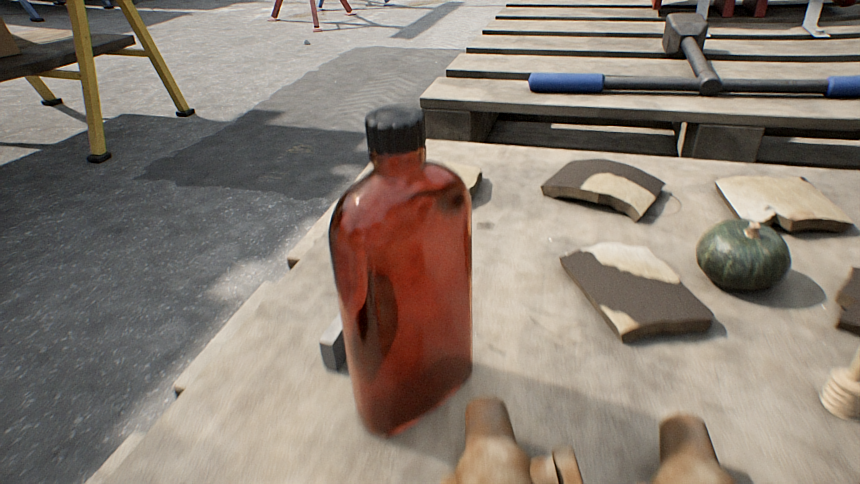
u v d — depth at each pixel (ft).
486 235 1.897
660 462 1.057
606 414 1.242
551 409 1.258
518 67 3.506
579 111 2.880
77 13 5.629
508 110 2.978
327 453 1.179
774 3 4.875
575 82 2.979
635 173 2.109
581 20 4.771
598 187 1.988
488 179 2.267
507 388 1.313
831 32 3.900
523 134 3.822
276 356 1.431
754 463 1.130
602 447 1.170
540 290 1.627
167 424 1.260
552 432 1.205
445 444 1.188
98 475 1.204
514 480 0.949
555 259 1.760
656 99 2.892
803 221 1.800
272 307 1.602
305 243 1.964
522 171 2.320
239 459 1.175
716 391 1.288
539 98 2.981
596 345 1.427
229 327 1.594
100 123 5.990
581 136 3.750
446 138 3.163
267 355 1.436
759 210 1.868
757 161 3.360
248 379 1.367
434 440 1.197
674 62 3.461
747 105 2.767
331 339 1.336
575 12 4.911
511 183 2.228
